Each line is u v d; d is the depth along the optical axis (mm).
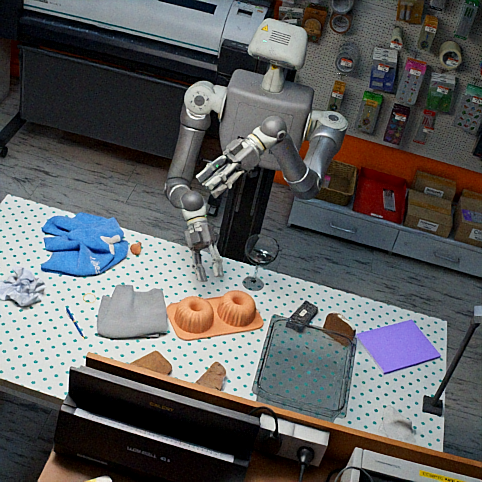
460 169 4179
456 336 3724
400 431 2223
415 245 4038
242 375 2294
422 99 3967
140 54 3681
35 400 2154
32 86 3897
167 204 4121
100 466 1740
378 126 4108
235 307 2421
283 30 2500
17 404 2961
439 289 3981
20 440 2836
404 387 2369
